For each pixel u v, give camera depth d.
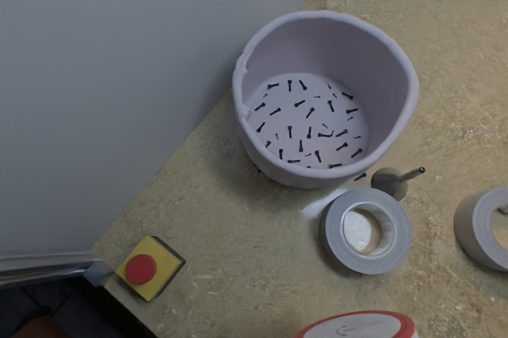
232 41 0.456
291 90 0.554
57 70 0.242
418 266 0.471
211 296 0.464
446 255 0.475
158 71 0.351
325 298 0.461
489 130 0.530
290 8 0.565
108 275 0.460
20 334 1.073
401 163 0.516
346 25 0.433
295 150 0.523
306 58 0.527
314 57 0.523
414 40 0.582
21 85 0.225
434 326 0.448
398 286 0.464
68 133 0.294
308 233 0.487
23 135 0.253
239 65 0.403
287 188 0.508
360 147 0.523
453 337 0.444
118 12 0.256
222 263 0.477
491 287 0.461
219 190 0.509
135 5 0.267
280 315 0.455
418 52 0.575
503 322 0.448
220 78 0.500
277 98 0.551
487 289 0.461
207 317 0.456
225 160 0.523
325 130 0.532
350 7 0.605
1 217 0.288
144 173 0.482
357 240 0.483
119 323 1.249
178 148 0.530
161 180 0.515
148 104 0.375
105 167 0.381
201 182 0.513
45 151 0.283
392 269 0.428
